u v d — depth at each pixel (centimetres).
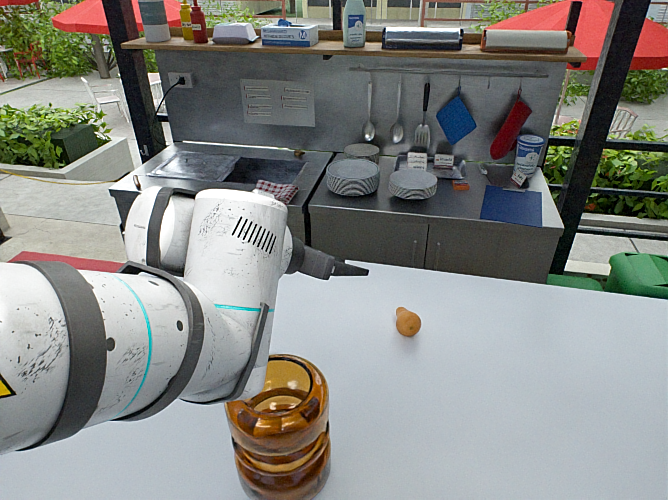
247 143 249.5
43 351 22.7
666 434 100.5
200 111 245.2
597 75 198.7
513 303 138.0
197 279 45.9
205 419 104.8
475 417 104.6
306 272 67.2
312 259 67.0
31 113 448.4
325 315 134.3
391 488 91.0
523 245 184.1
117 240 335.4
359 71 217.0
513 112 204.1
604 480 92.0
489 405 107.3
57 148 433.1
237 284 45.5
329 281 148.1
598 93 198.2
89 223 356.9
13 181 425.1
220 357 39.2
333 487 91.3
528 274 190.7
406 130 227.7
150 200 51.3
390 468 94.5
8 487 91.9
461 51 184.8
